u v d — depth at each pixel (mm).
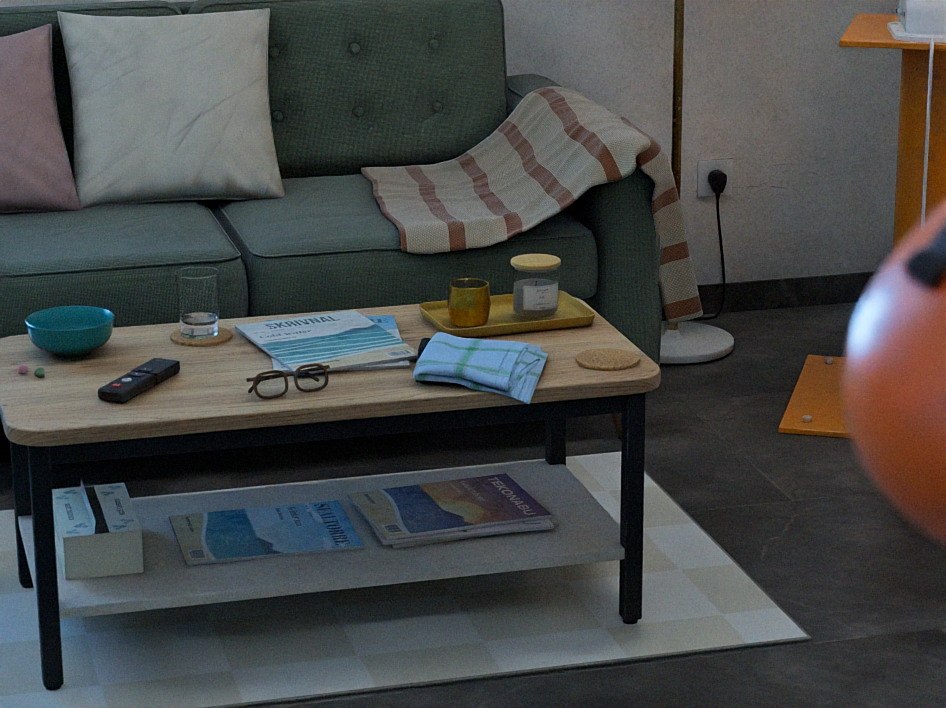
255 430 3548
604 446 4645
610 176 4446
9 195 4554
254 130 4701
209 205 4796
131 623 3818
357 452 4617
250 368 3709
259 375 3554
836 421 4745
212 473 4506
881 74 5479
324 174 4940
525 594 3925
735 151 5438
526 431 4732
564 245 4483
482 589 3946
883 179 5555
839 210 5548
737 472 4500
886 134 5525
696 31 5332
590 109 4738
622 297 4539
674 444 4654
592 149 4519
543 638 3755
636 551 3767
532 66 5254
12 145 4562
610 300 4544
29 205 4579
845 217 5557
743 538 4177
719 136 5417
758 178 5471
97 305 4275
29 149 4576
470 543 3790
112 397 3544
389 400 3556
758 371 5103
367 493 3957
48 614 3539
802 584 3977
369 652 3707
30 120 4598
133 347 3819
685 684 3605
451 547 3774
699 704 3538
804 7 5383
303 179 4867
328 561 3720
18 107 4597
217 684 3598
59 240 4401
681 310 4596
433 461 4566
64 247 4351
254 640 3752
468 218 4517
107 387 3556
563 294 4053
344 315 3947
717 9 5330
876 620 3832
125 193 4630
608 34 5280
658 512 4283
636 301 4548
